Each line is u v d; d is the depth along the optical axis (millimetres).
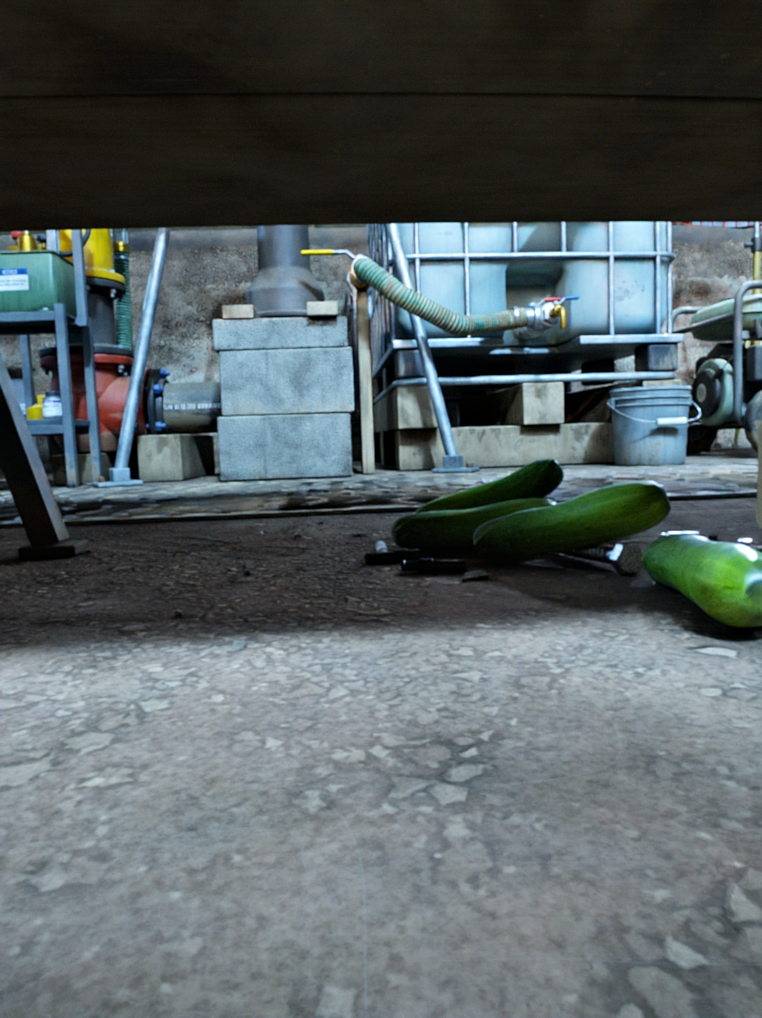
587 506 563
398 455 2365
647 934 155
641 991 139
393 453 2845
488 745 254
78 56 338
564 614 433
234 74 363
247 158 473
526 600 473
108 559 715
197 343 3876
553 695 301
